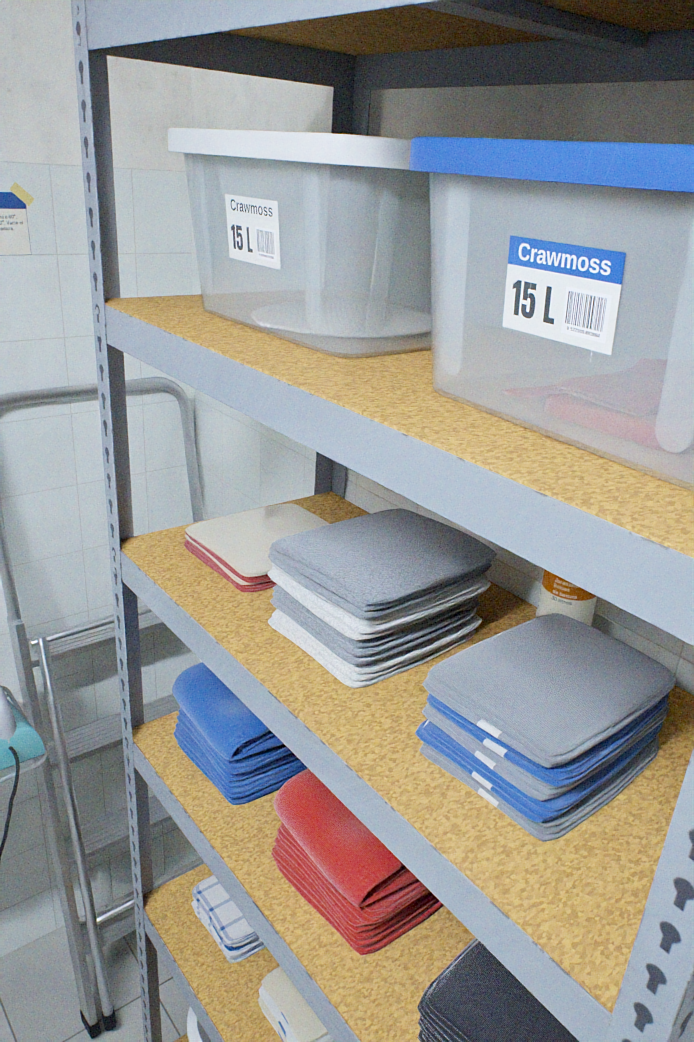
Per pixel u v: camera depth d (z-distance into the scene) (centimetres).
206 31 68.1
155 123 147.5
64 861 166.8
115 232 99.1
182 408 168.1
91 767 191.9
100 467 164.8
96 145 94.0
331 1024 90.1
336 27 88.0
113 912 173.6
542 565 50.9
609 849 67.9
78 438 159.6
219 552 107.1
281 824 103.4
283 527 115.5
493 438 58.6
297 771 119.2
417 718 82.2
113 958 197.8
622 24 74.6
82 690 182.2
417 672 89.7
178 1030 182.7
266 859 106.8
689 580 42.8
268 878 104.0
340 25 86.5
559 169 50.5
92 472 164.1
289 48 104.0
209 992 128.9
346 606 82.8
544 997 59.7
